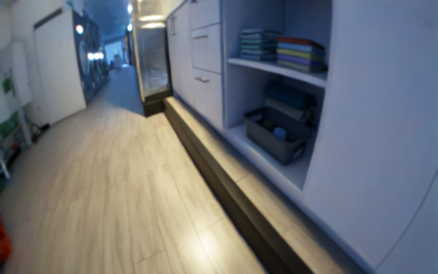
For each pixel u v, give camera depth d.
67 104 2.451
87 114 2.417
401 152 0.185
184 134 1.254
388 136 0.218
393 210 0.206
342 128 0.340
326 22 0.660
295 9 0.810
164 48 1.804
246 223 0.639
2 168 0.731
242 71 0.888
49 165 1.151
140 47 1.640
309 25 0.765
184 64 1.350
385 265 0.206
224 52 0.794
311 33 0.772
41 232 0.541
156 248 0.660
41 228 0.564
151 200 0.899
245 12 0.759
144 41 1.641
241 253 0.640
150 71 1.812
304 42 0.444
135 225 0.753
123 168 1.145
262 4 0.792
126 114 2.133
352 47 0.260
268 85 0.974
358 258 0.354
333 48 0.322
